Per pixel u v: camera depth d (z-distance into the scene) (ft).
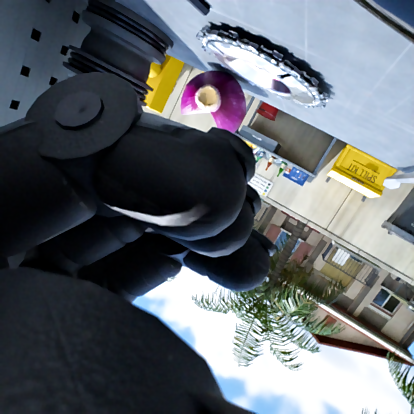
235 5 0.471
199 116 15.268
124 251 0.238
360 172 11.874
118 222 0.188
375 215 13.344
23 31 0.983
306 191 14.111
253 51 0.557
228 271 0.220
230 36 0.572
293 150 14.098
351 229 13.700
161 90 2.459
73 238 0.184
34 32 1.076
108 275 0.236
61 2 1.040
